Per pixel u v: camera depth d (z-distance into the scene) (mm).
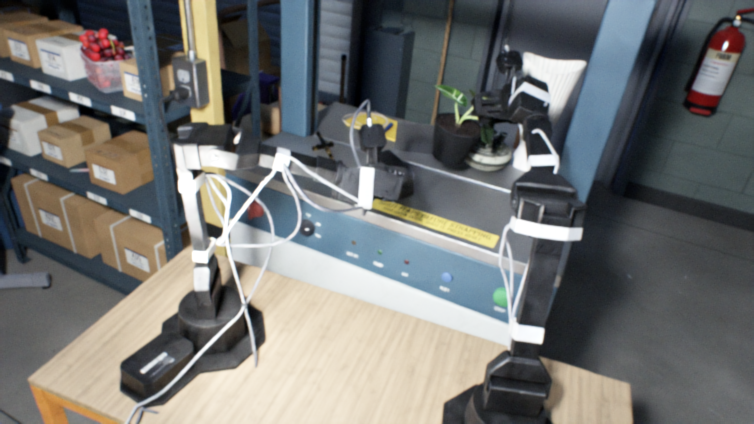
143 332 1061
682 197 2966
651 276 2444
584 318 2152
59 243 2040
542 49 3049
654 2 986
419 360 1060
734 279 2480
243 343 1047
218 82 1341
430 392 994
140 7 1248
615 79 1074
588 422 966
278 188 1291
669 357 2002
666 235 2773
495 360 849
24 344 1794
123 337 1046
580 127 1148
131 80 1463
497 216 1225
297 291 1207
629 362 1962
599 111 1115
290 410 934
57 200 1906
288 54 1405
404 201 1248
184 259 1272
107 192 1695
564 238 763
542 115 931
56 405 991
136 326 1074
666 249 2655
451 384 1014
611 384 1048
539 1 2944
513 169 1449
